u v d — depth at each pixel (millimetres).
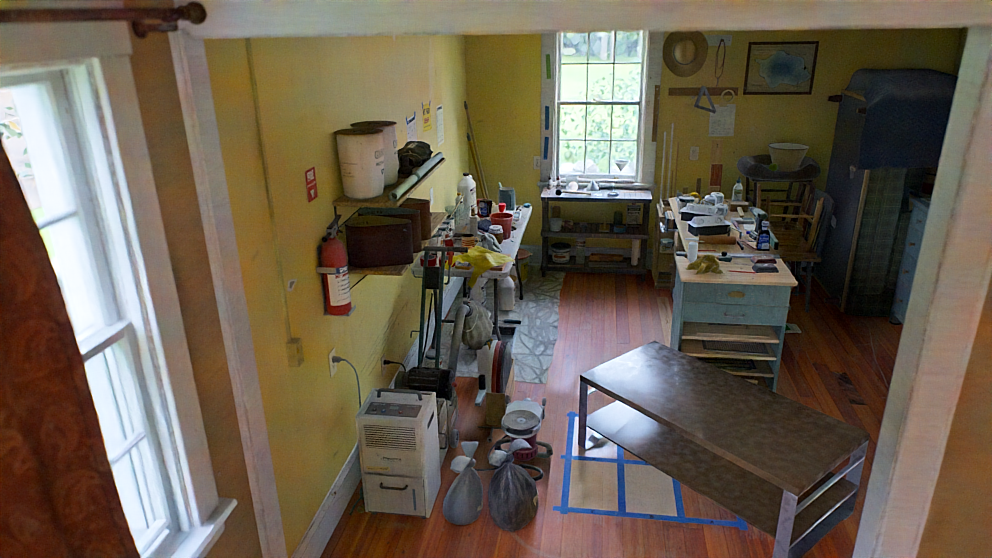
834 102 5523
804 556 2966
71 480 1486
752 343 4123
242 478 2356
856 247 5044
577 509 3271
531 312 5392
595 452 3687
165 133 1868
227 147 2180
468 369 4558
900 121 4655
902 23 1632
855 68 5410
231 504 2176
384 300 3867
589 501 3323
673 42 5502
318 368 2973
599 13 1725
